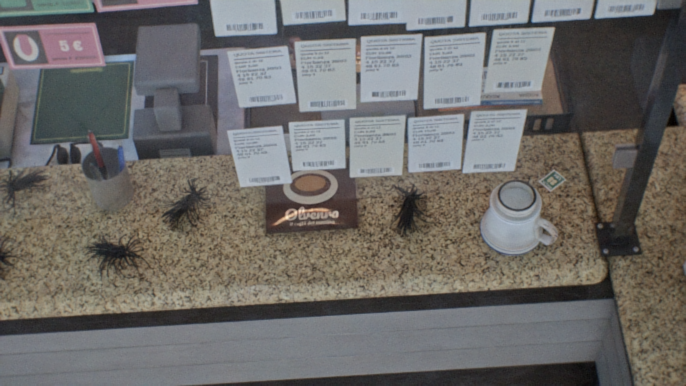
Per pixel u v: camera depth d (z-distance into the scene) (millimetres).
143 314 1990
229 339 2100
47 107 2300
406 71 1566
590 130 3290
